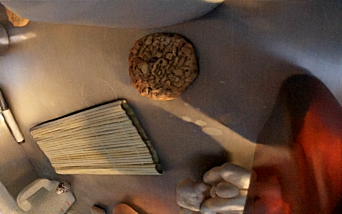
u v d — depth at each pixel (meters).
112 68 0.225
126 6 0.081
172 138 0.244
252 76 0.176
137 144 0.259
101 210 0.405
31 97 0.313
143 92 0.213
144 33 0.191
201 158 0.243
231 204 0.194
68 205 0.424
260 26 0.153
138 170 0.279
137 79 0.209
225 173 0.205
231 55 0.174
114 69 0.224
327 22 0.131
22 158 0.427
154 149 0.264
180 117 0.225
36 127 0.335
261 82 0.176
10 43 0.270
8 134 0.388
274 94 0.176
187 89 0.205
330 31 0.134
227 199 0.198
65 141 0.318
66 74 0.255
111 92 0.242
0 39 0.253
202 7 0.121
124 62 0.215
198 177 0.261
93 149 0.303
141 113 0.242
